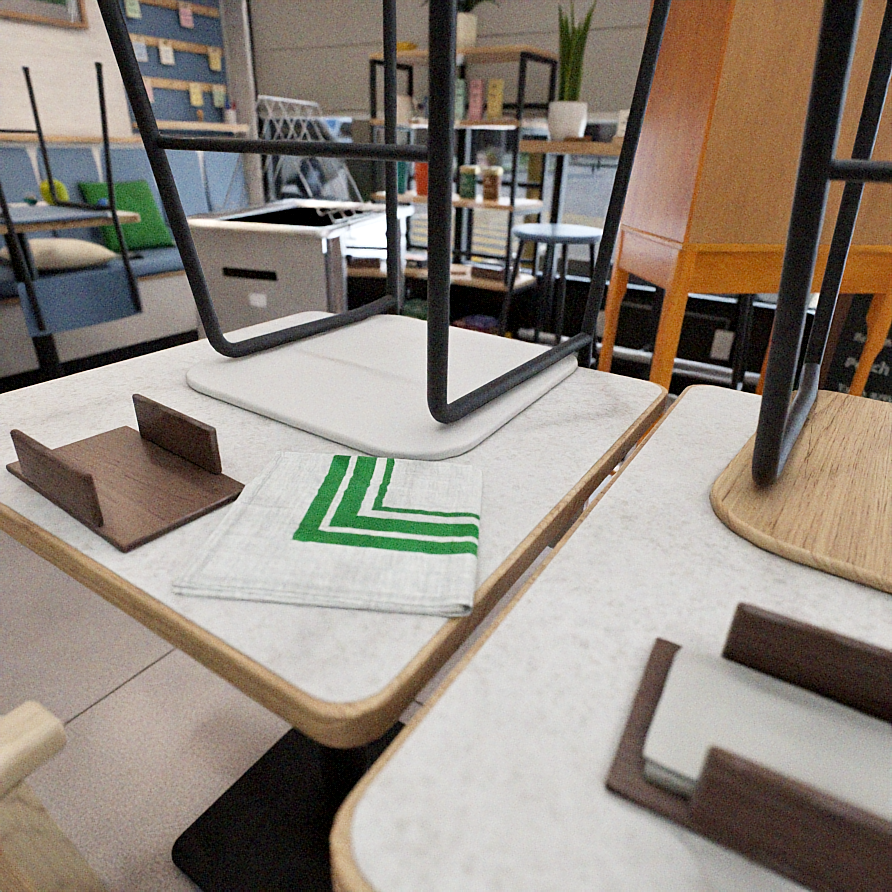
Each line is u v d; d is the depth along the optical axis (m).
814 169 0.369
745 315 1.885
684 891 0.244
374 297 2.326
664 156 1.266
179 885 0.921
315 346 0.827
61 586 1.516
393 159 0.475
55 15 2.742
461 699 0.325
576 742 0.303
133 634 1.378
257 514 0.470
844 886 0.235
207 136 3.516
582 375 0.788
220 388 0.681
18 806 0.323
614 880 0.247
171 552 0.432
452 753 0.296
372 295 2.303
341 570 0.412
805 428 0.626
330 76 3.184
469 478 0.525
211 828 0.982
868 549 0.438
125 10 2.974
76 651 1.328
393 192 0.941
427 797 0.276
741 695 0.312
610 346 1.609
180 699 1.223
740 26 1.051
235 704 1.216
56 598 1.477
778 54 1.078
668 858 0.255
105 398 0.677
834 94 0.349
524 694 0.329
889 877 0.224
